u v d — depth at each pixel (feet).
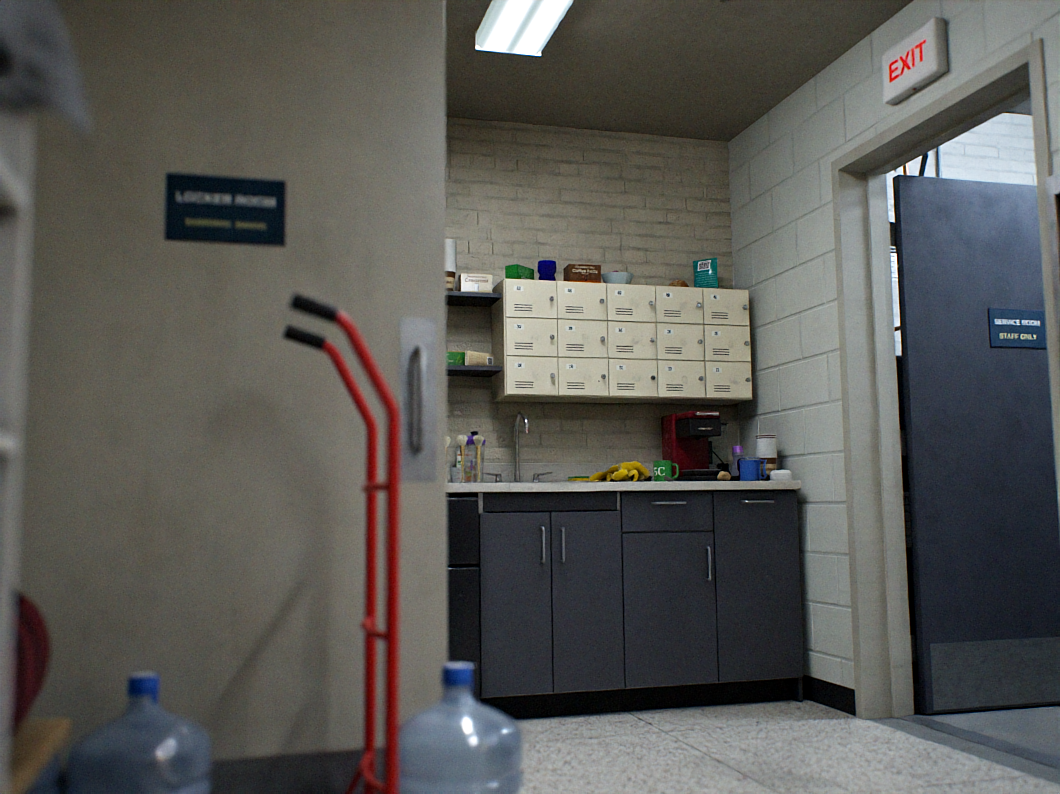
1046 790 9.575
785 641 13.919
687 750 11.316
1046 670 13.472
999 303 13.902
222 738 7.531
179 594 7.556
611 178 16.146
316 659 7.770
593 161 16.085
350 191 8.224
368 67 8.374
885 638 12.993
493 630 12.877
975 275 13.849
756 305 15.755
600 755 11.143
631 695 13.536
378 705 7.857
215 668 7.569
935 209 13.795
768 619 13.887
